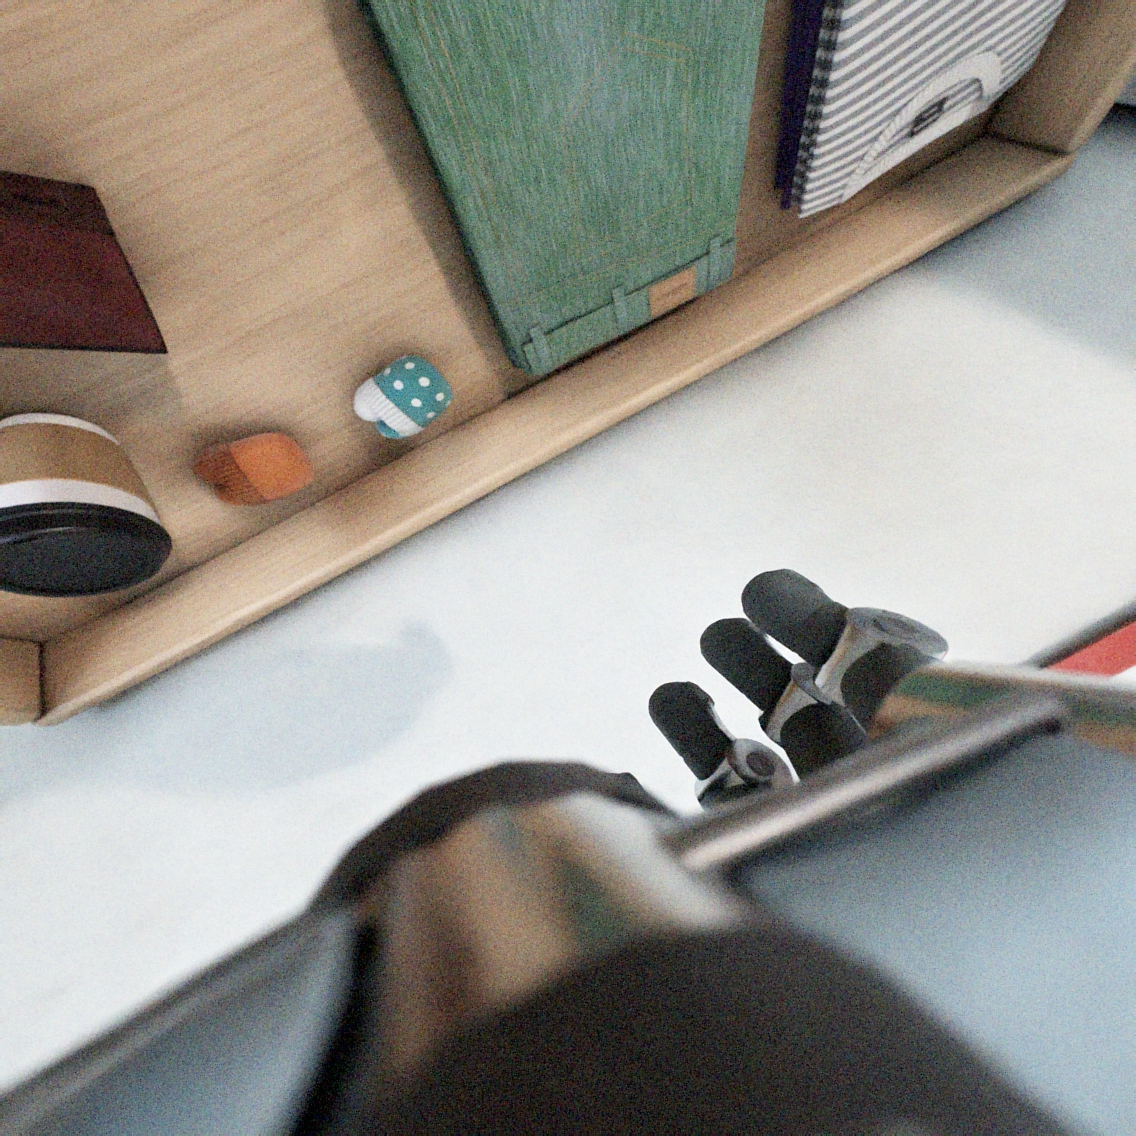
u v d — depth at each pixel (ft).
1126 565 0.954
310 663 1.217
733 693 0.992
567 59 0.741
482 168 0.795
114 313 0.678
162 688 1.272
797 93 1.004
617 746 0.992
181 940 0.999
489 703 1.083
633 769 0.967
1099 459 1.052
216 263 0.809
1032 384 1.159
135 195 0.716
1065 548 0.988
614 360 1.307
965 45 1.012
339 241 0.861
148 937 1.014
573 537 1.225
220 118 0.696
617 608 1.121
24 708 1.133
